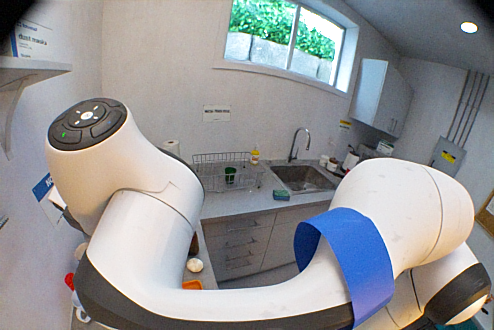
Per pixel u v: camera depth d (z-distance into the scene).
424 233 0.083
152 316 0.075
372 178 0.105
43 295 0.207
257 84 1.053
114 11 0.338
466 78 0.535
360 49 1.008
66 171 0.068
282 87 1.125
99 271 0.077
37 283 0.199
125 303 0.074
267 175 1.268
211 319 0.078
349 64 1.133
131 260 0.092
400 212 0.087
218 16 0.621
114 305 0.070
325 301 0.078
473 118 0.631
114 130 0.084
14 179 0.159
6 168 0.128
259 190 1.095
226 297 0.087
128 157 0.100
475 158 0.733
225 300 0.085
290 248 1.430
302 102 1.263
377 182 0.102
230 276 1.358
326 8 0.718
